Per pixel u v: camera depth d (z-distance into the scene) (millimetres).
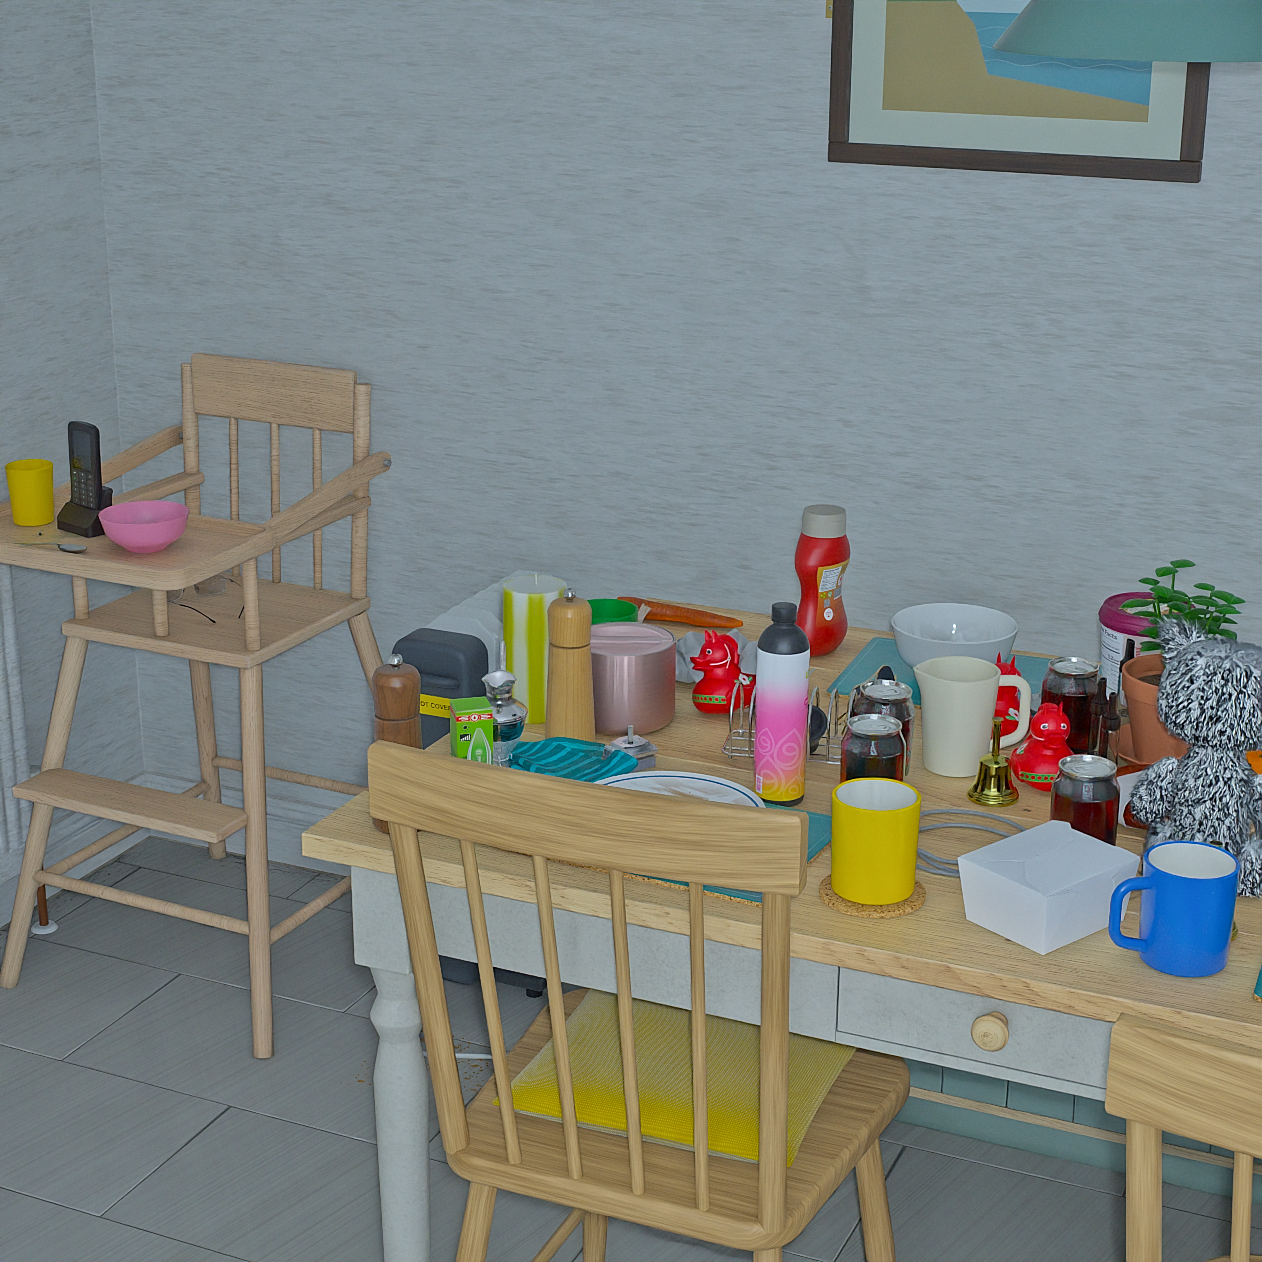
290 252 3497
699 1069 1978
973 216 3021
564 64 3207
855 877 1984
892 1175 2926
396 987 2209
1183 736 1995
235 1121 3045
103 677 3796
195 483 3499
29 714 3624
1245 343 2918
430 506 3527
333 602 3400
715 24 3093
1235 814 1997
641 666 2375
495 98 3269
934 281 3071
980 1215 2837
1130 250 2945
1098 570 3095
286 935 3592
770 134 3108
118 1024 3304
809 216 3119
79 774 3325
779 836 1831
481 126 3292
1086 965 1894
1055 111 2922
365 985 3428
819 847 2113
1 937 3576
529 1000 3386
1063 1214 2840
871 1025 2001
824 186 3097
